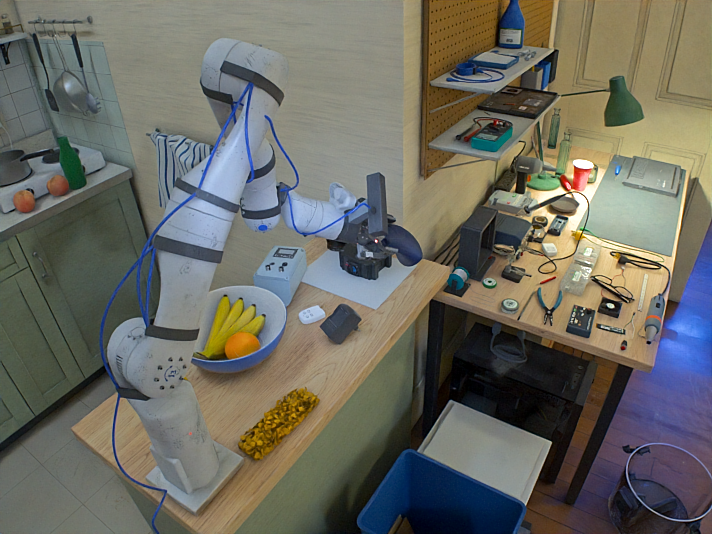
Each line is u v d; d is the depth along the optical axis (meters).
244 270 1.996
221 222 0.681
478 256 1.495
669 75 2.094
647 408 2.047
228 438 0.957
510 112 1.545
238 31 1.403
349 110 1.338
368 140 1.354
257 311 1.194
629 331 1.333
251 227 0.948
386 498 1.355
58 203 1.827
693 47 1.979
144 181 2.080
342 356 1.129
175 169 1.814
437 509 1.455
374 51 1.208
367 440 1.528
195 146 1.683
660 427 1.963
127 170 2.044
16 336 1.858
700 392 2.092
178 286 0.668
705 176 2.207
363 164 1.405
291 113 1.453
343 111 1.350
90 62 1.874
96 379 2.315
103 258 2.109
